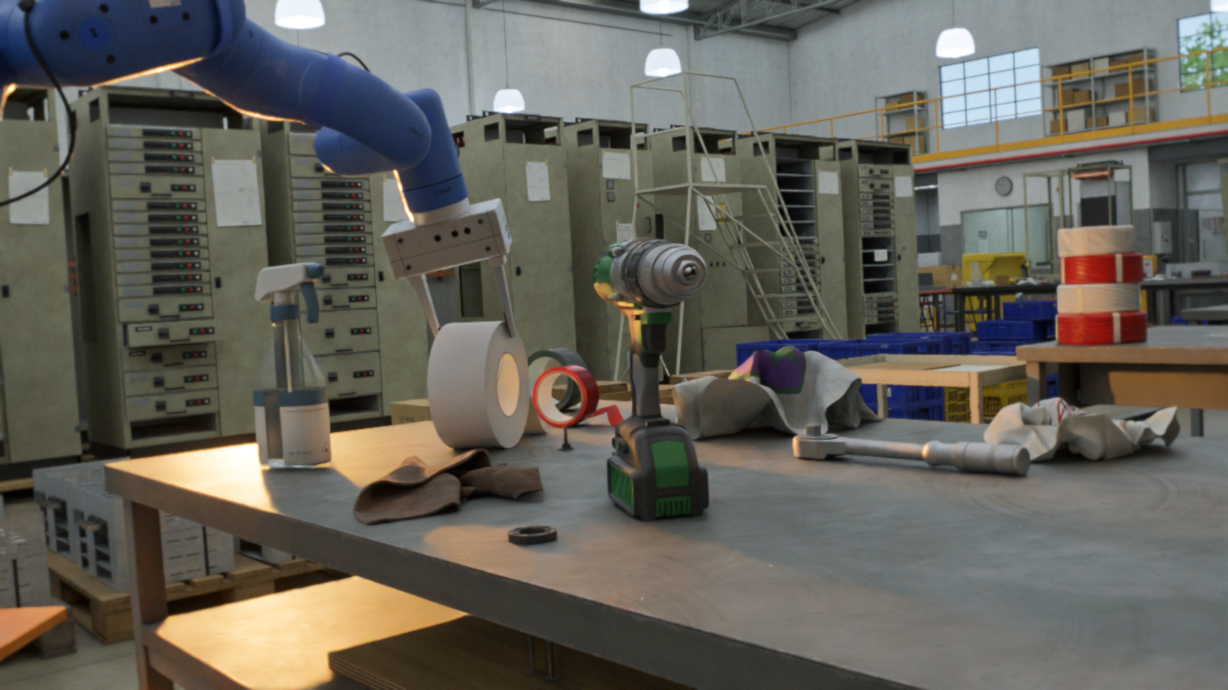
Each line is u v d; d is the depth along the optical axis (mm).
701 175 10041
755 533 842
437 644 1207
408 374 8112
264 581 3856
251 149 7331
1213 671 504
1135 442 1084
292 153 7519
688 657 624
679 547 810
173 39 971
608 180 9325
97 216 6924
